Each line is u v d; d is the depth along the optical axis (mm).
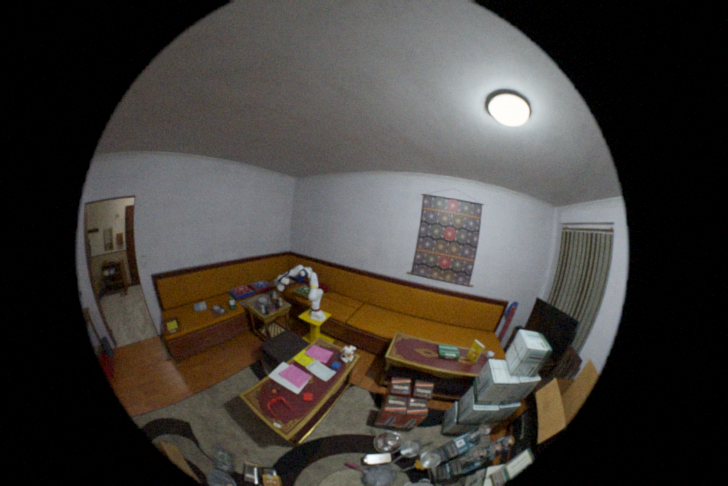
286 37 213
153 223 991
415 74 464
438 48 225
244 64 310
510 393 465
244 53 226
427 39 192
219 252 2160
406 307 2483
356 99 800
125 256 1074
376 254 2747
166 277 1227
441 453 401
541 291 1342
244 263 2581
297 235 3549
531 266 1483
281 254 3416
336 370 1144
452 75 371
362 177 2691
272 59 348
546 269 1300
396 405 910
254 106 765
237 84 458
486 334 1768
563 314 598
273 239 3242
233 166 2017
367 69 496
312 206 3263
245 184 2354
